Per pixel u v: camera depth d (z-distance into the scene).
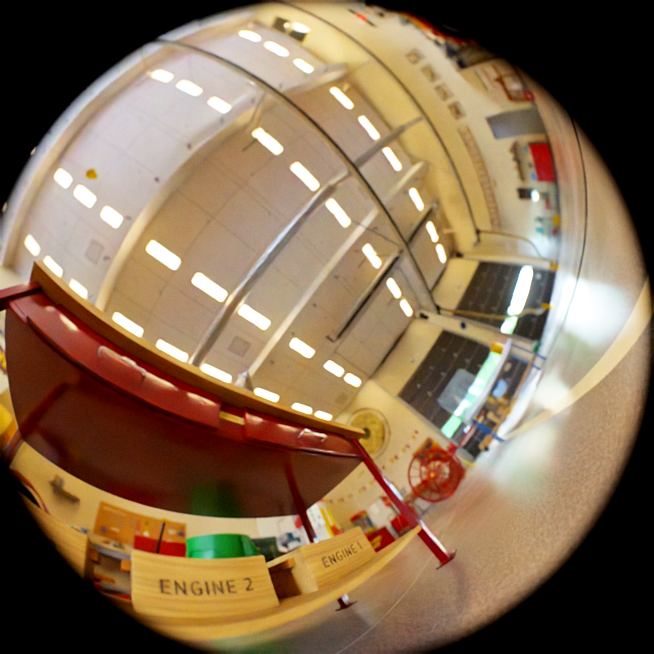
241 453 0.476
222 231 4.473
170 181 2.966
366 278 7.147
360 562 0.338
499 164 3.129
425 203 7.080
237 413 0.558
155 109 1.737
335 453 0.705
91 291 2.756
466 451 4.409
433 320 8.309
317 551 0.342
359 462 0.837
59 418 0.179
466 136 3.144
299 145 4.236
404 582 0.327
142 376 0.337
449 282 8.572
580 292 0.476
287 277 5.805
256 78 1.496
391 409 7.573
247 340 5.971
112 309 3.645
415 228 6.800
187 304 4.746
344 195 5.509
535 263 4.798
